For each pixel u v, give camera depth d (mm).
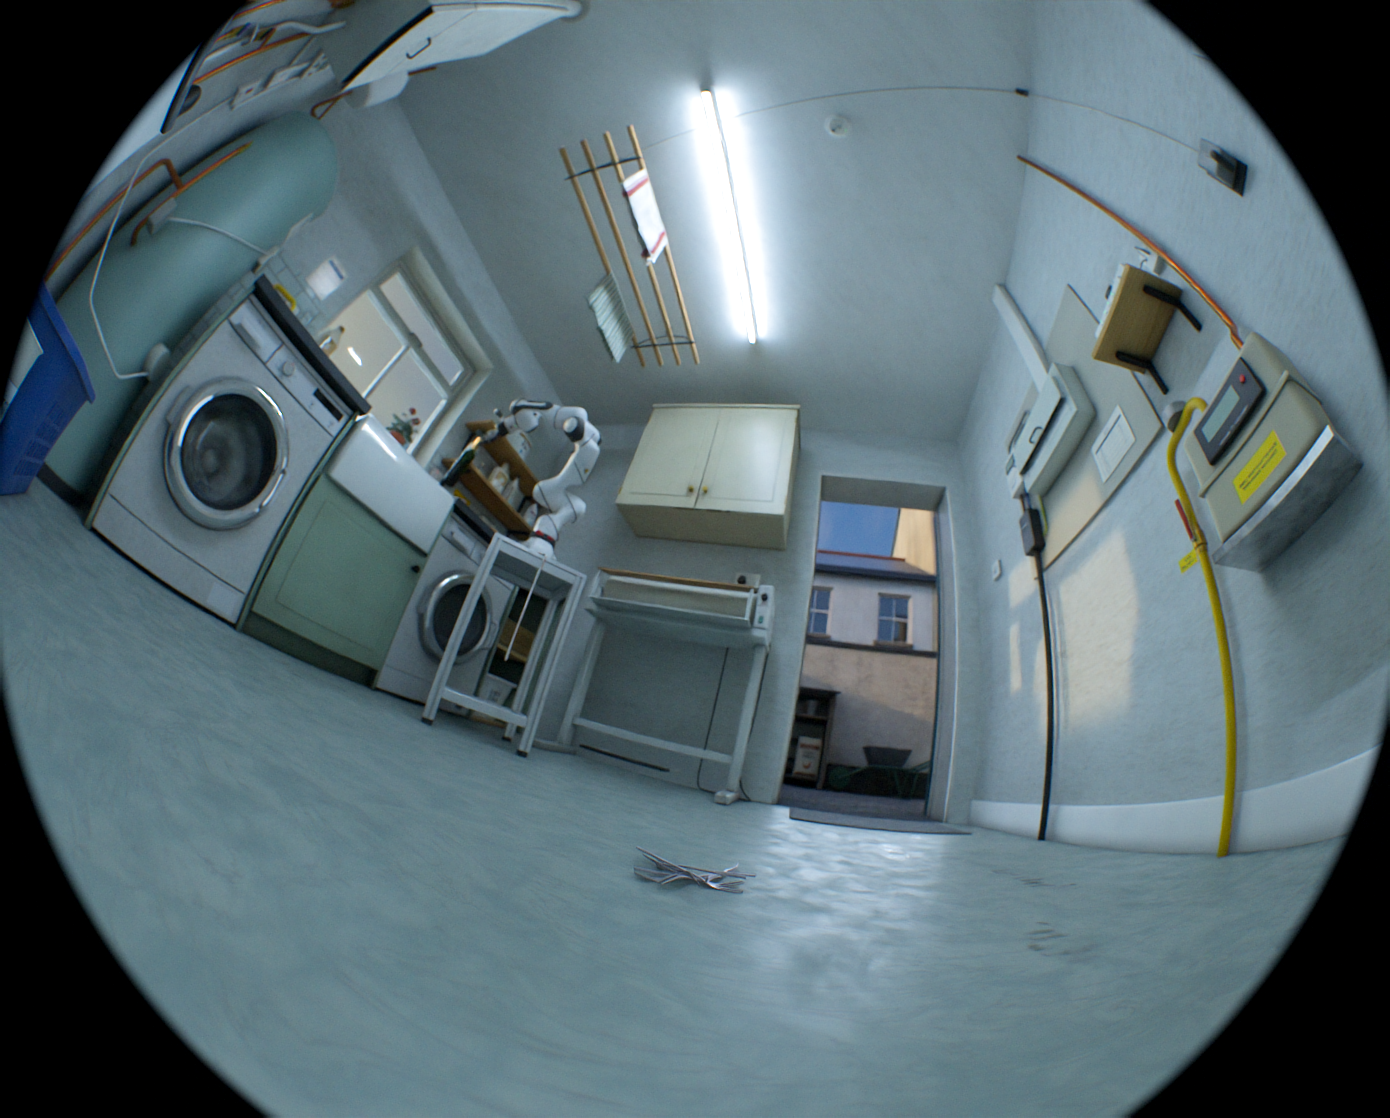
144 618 273
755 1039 138
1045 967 163
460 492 2353
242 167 341
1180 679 515
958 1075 71
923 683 4869
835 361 2348
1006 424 1742
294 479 946
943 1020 134
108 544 322
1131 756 625
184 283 379
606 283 1932
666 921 317
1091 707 874
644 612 2021
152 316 314
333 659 1150
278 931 80
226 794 154
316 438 1003
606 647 2388
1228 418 292
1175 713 505
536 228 1870
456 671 1755
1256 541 265
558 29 802
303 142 487
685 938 285
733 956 259
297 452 942
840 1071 100
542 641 1748
